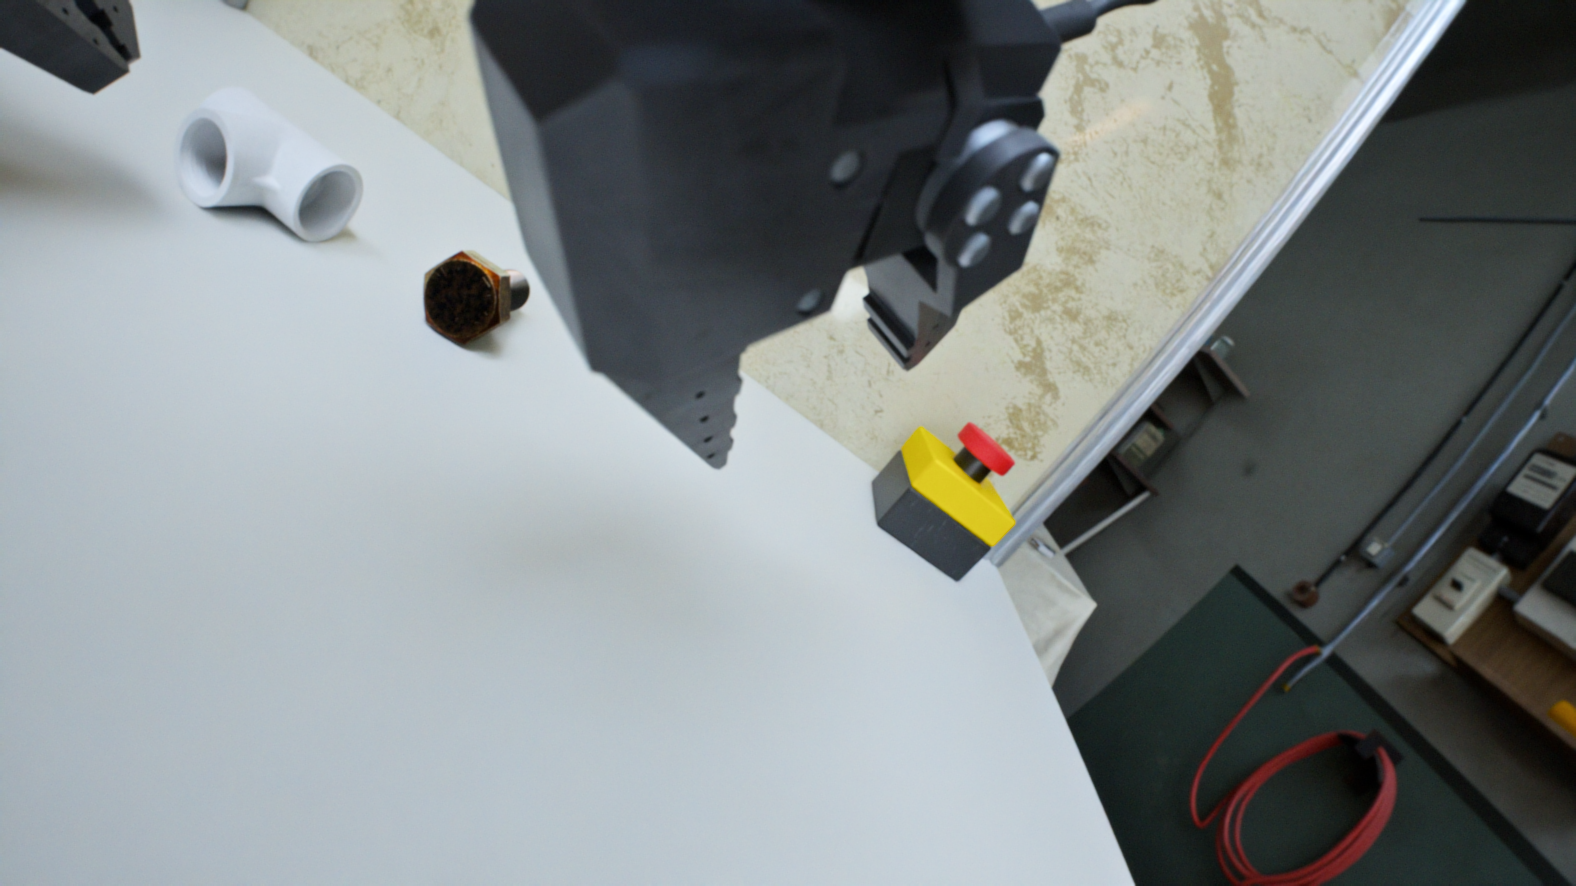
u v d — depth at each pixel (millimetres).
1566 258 1008
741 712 146
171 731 54
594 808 97
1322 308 1869
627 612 148
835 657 197
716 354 67
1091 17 74
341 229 176
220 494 85
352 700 80
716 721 138
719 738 134
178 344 97
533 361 217
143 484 73
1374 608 1146
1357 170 2016
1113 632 1974
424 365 164
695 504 218
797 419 401
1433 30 271
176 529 74
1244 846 1104
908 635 248
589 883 84
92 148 106
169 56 173
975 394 409
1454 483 1113
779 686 165
